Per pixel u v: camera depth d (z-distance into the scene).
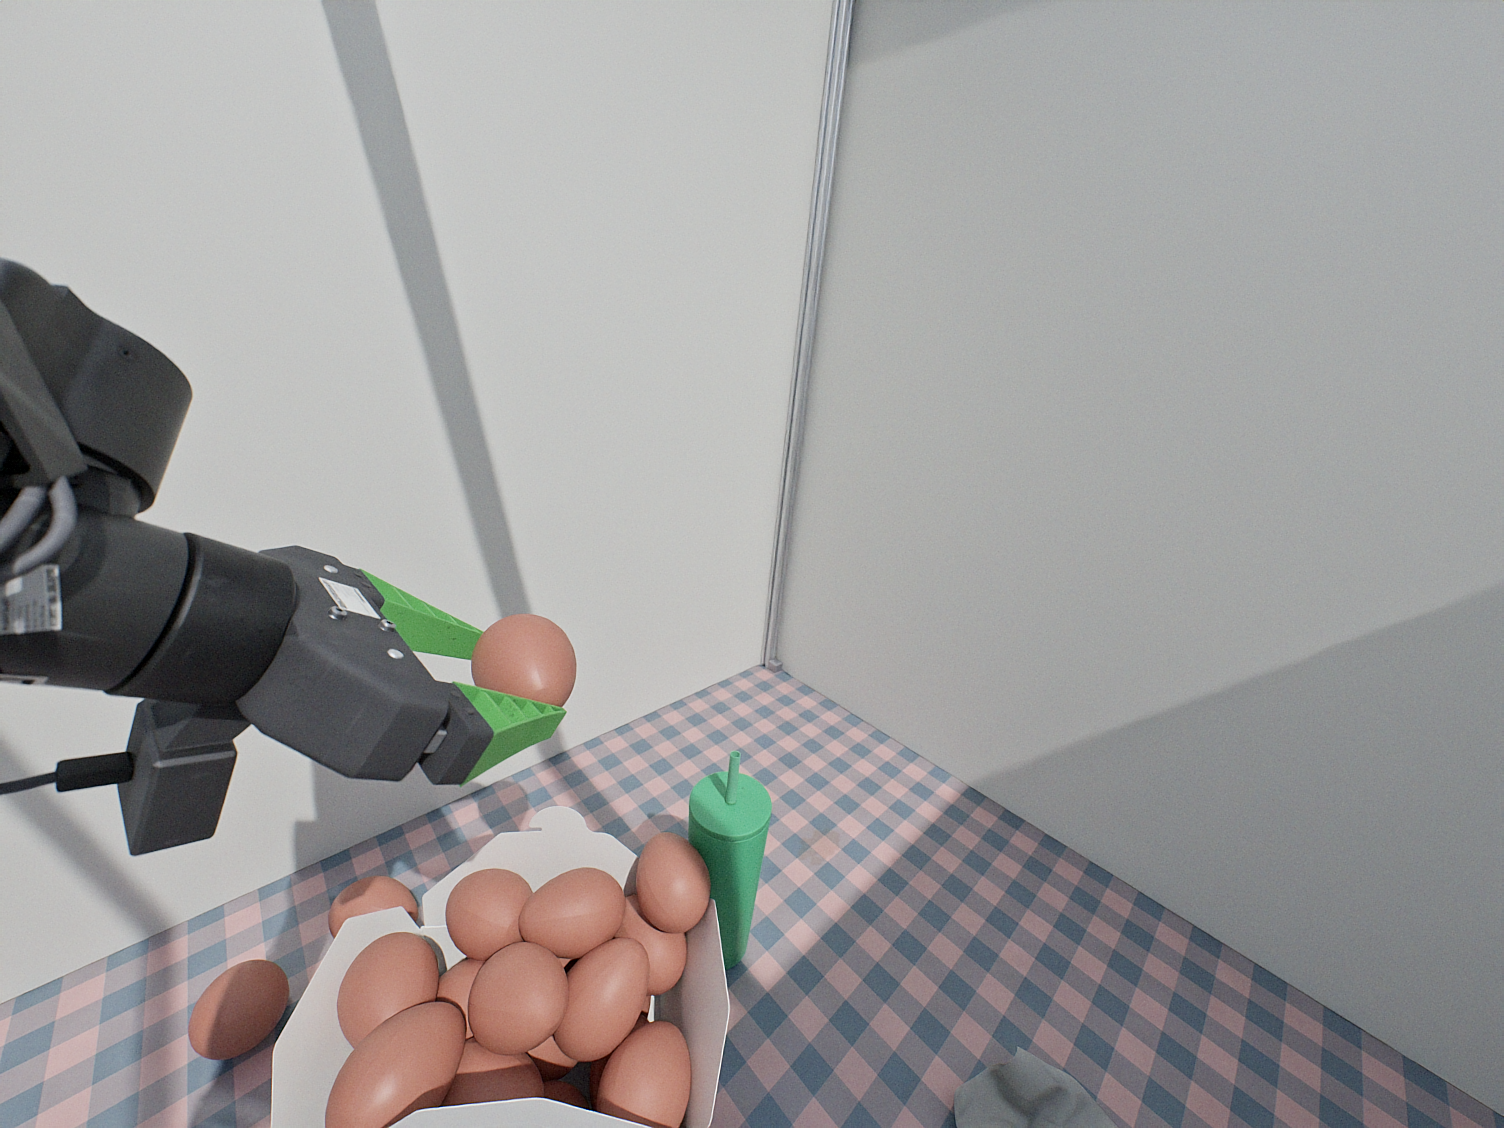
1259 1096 0.455
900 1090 0.440
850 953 0.538
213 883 0.522
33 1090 0.400
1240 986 0.538
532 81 0.485
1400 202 0.401
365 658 0.201
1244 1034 0.499
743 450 0.811
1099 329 0.550
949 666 0.752
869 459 0.780
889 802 0.727
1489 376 0.388
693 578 0.828
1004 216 0.592
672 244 0.626
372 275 0.454
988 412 0.646
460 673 0.623
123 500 0.174
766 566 0.940
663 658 0.841
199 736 0.202
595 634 0.736
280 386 0.438
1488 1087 0.458
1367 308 0.422
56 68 0.324
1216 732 0.546
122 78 0.340
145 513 0.410
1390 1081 0.473
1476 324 0.388
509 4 0.456
